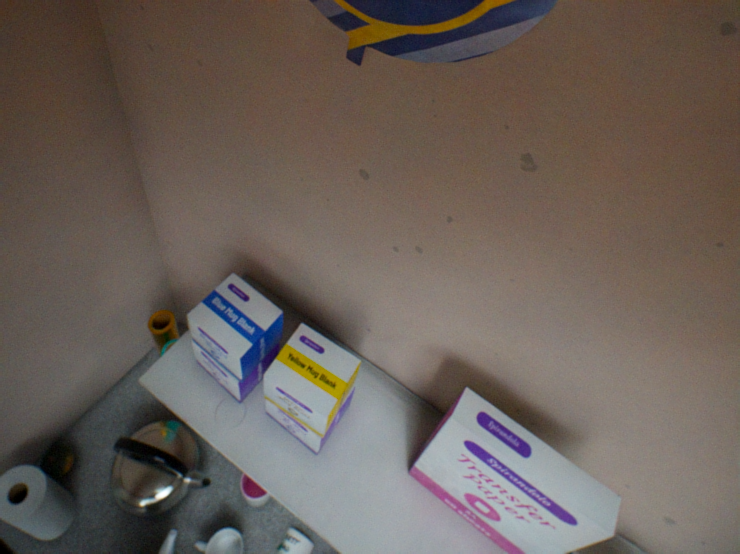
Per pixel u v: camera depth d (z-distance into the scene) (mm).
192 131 837
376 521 767
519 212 550
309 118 654
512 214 557
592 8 395
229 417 834
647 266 499
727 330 489
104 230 1035
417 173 602
